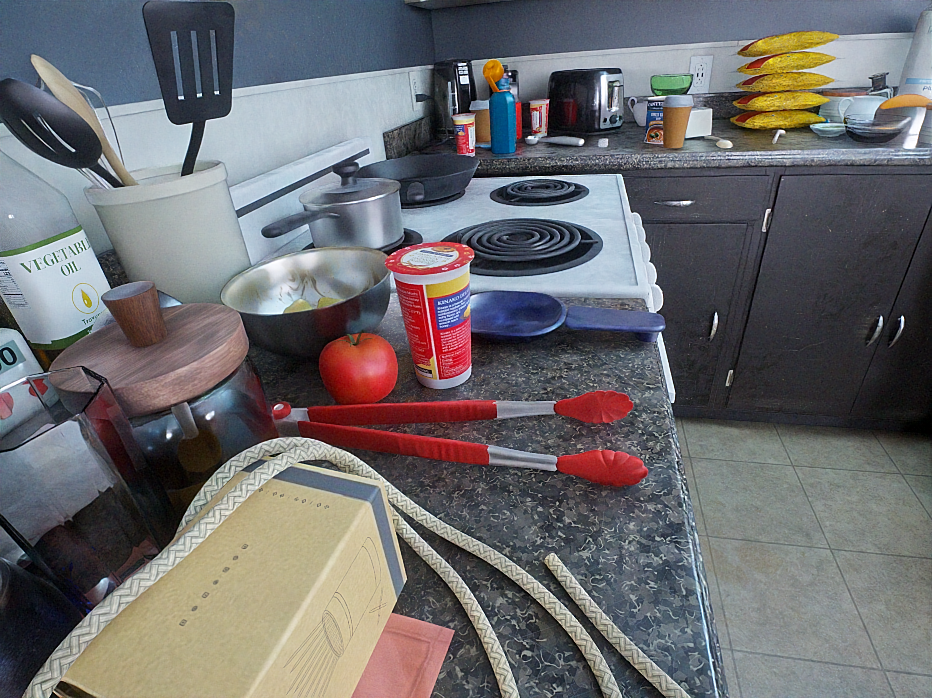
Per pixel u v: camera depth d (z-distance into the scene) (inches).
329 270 21.40
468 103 61.79
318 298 21.47
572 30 64.15
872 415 57.63
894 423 60.85
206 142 28.33
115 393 9.04
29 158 18.97
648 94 65.88
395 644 9.21
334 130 42.86
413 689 8.49
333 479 8.93
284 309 19.59
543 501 11.98
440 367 15.80
